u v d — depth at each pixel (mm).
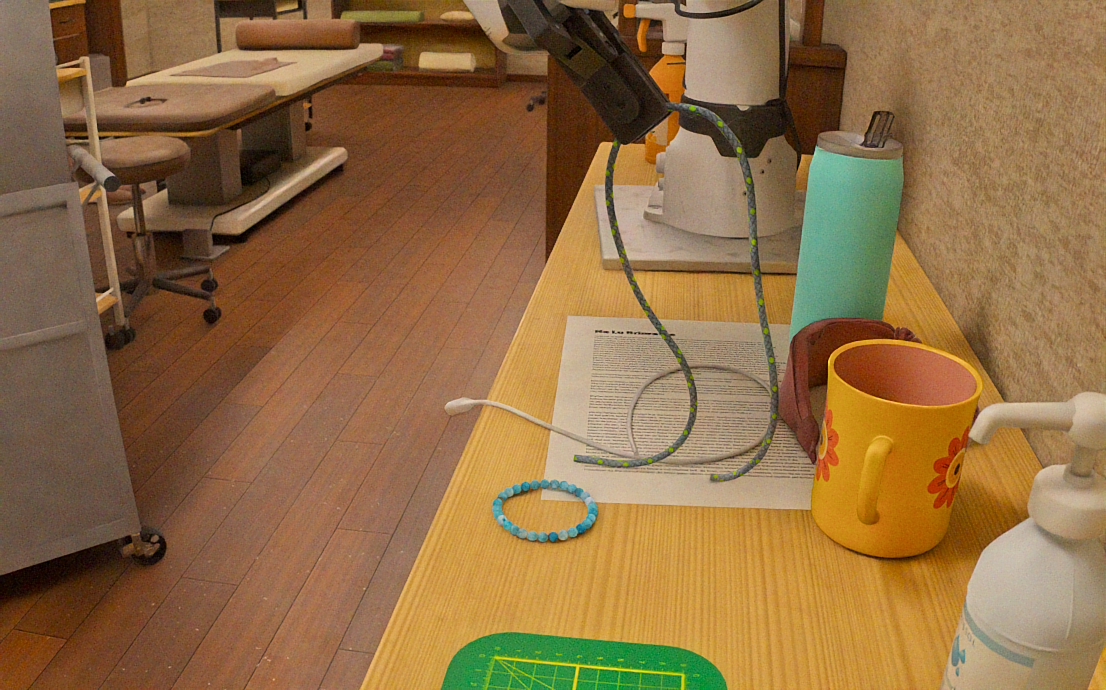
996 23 786
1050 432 634
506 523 556
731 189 1028
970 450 654
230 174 3719
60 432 1597
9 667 1499
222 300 3055
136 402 2398
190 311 2965
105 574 1752
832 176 705
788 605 501
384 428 2318
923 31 1051
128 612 1657
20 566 1618
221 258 3430
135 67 7269
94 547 1828
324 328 2864
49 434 1585
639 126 522
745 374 754
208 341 2758
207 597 1712
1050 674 343
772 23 963
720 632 481
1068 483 339
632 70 514
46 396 1562
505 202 4154
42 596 1678
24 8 1337
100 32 9202
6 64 1350
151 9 7319
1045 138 669
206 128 3081
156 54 7469
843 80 1600
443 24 6801
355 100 6454
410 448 2236
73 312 1547
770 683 447
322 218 3897
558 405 703
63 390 1578
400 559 1847
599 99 525
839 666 457
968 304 848
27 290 1485
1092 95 583
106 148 2674
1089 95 588
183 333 2807
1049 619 336
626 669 452
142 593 1709
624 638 476
